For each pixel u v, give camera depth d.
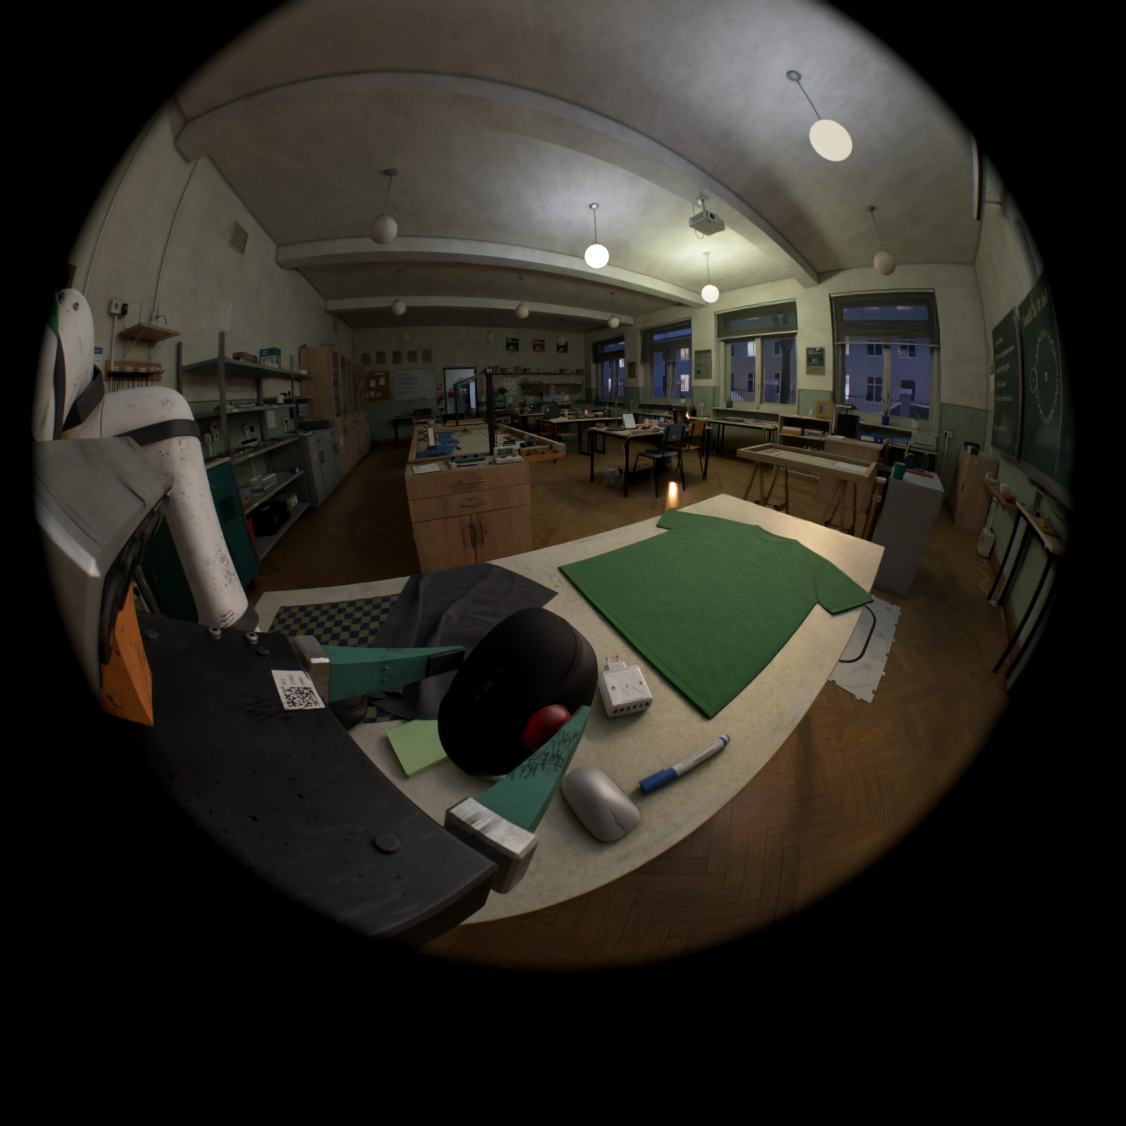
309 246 2.346
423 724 0.283
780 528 0.823
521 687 0.130
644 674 0.389
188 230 0.668
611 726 0.302
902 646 0.639
